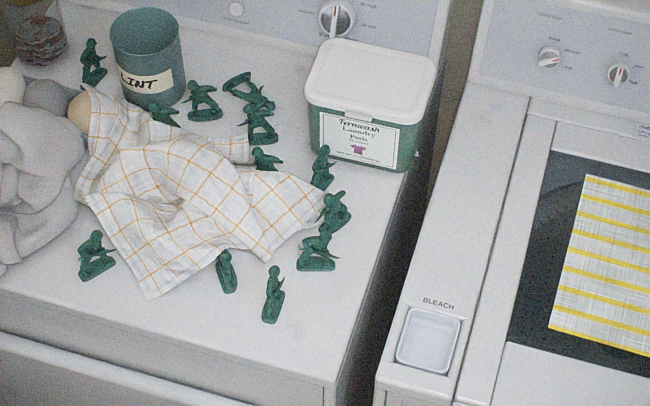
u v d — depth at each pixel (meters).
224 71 1.745
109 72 1.742
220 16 1.777
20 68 1.746
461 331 1.461
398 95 1.526
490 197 1.596
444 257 1.532
